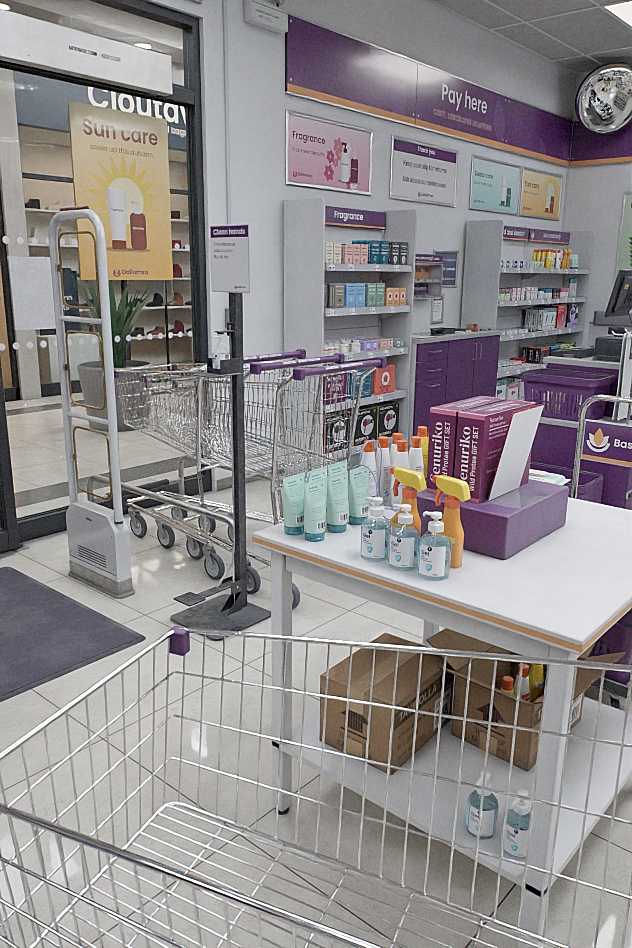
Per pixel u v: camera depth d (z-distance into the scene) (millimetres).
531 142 7030
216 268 2809
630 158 7313
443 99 5857
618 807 2008
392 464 2026
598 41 6456
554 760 1384
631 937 1615
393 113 5428
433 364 5697
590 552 1669
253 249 4674
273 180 4694
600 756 1869
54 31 3354
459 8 5689
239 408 2905
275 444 2997
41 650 2778
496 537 1613
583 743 1920
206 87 4187
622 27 6081
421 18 5500
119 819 1942
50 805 1989
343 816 1963
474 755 1867
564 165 7623
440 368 5783
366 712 1795
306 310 4793
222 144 4343
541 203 7436
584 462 4048
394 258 5222
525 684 1934
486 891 1731
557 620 1340
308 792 2051
